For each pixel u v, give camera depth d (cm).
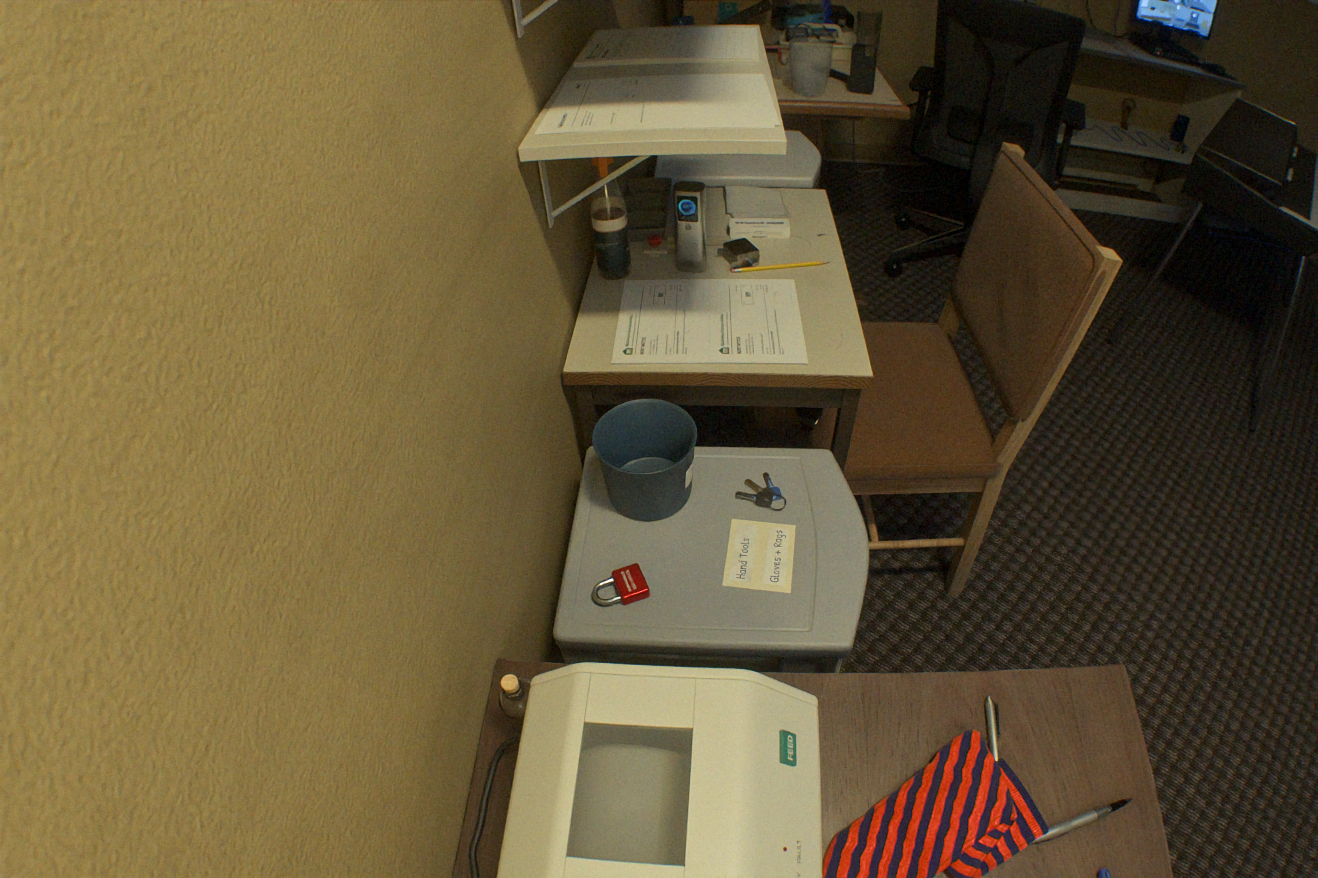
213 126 26.0
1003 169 111.0
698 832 42.2
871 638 147.6
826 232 120.0
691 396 100.5
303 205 34.4
